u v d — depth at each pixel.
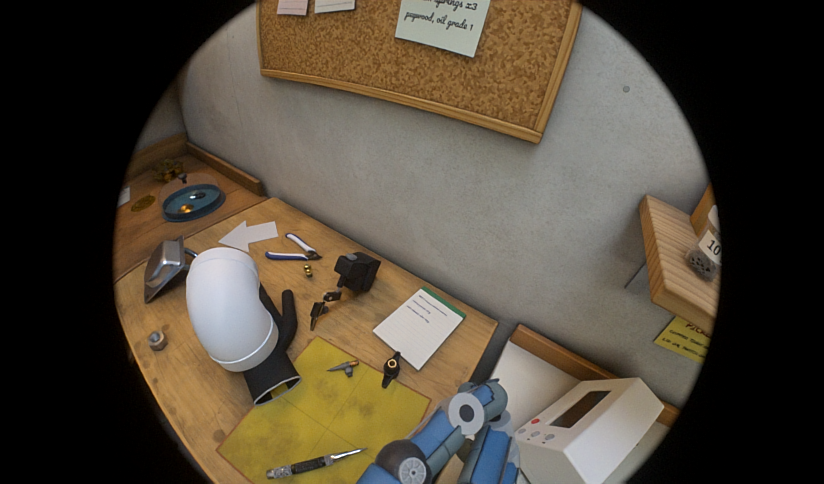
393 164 0.466
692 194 0.247
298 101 0.511
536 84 0.277
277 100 0.544
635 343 0.380
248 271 0.366
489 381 0.209
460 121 0.361
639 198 0.286
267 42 0.453
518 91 0.291
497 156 0.359
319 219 0.698
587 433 0.269
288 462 0.305
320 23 0.374
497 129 0.324
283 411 0.350
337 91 0.446
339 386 0.388
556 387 0.442
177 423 0.306
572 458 0.249
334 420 0.352
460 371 0.429
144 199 0.702
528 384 0.443
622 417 0.284
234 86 0.605
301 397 0.368
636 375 0.406
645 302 0.341
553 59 0.254
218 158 0.842
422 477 0.144
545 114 0.285
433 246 0.518
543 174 0.337
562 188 0.333
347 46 0.375
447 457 0.162
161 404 0.317
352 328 0.465
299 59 0.436
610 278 0.356
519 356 0.482
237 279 0.340
